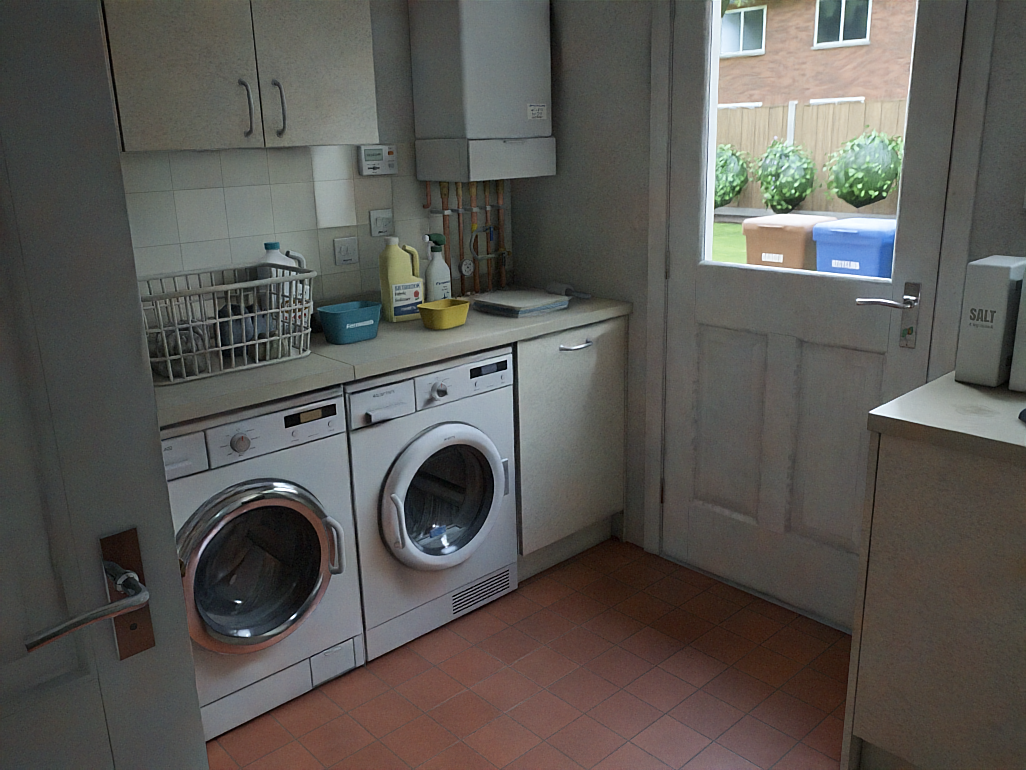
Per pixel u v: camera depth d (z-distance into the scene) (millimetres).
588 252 3089
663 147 2747
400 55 2890
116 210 872
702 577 2962
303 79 2330
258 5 2210
